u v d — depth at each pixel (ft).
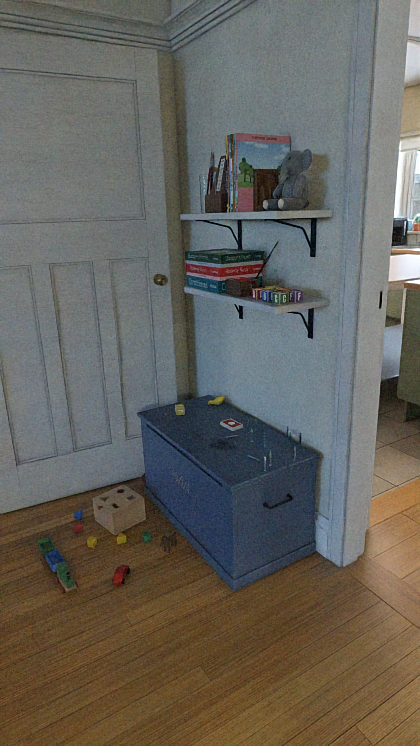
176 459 6.793
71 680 4.906
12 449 7.479
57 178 6.808
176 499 7.068
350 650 5.145
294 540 6.389
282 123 5.770
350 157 4.949
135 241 7.495
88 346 7.633
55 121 6.613
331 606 5.724
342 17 4.786
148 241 7.586
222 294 6.175
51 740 4.347
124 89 6.897
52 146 6.676
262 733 4.353
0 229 6.620
